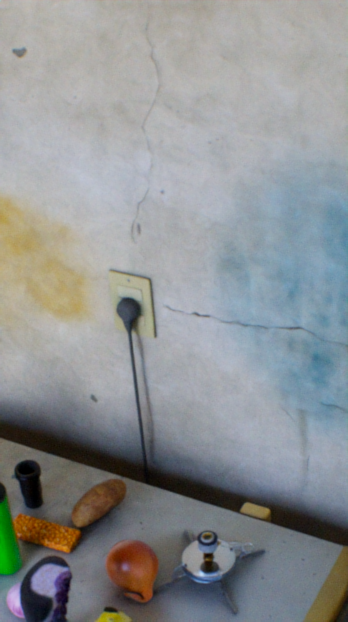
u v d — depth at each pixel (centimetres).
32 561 176.2
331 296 158.9
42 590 151.6
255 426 184.1
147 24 142.8
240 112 145.5
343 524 189.2
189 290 171.4
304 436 180.1
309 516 192.1
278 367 173.0
